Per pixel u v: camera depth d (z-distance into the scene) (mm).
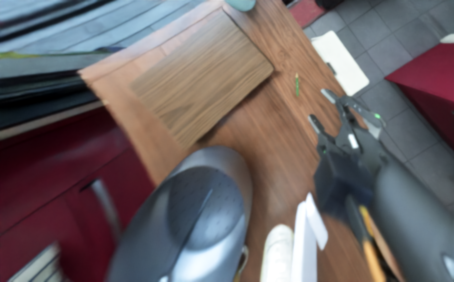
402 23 1119
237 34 323
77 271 611
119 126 805
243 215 297
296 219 306
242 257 327
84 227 640
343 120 189
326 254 327
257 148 335
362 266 327
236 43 322
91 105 739
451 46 1019
